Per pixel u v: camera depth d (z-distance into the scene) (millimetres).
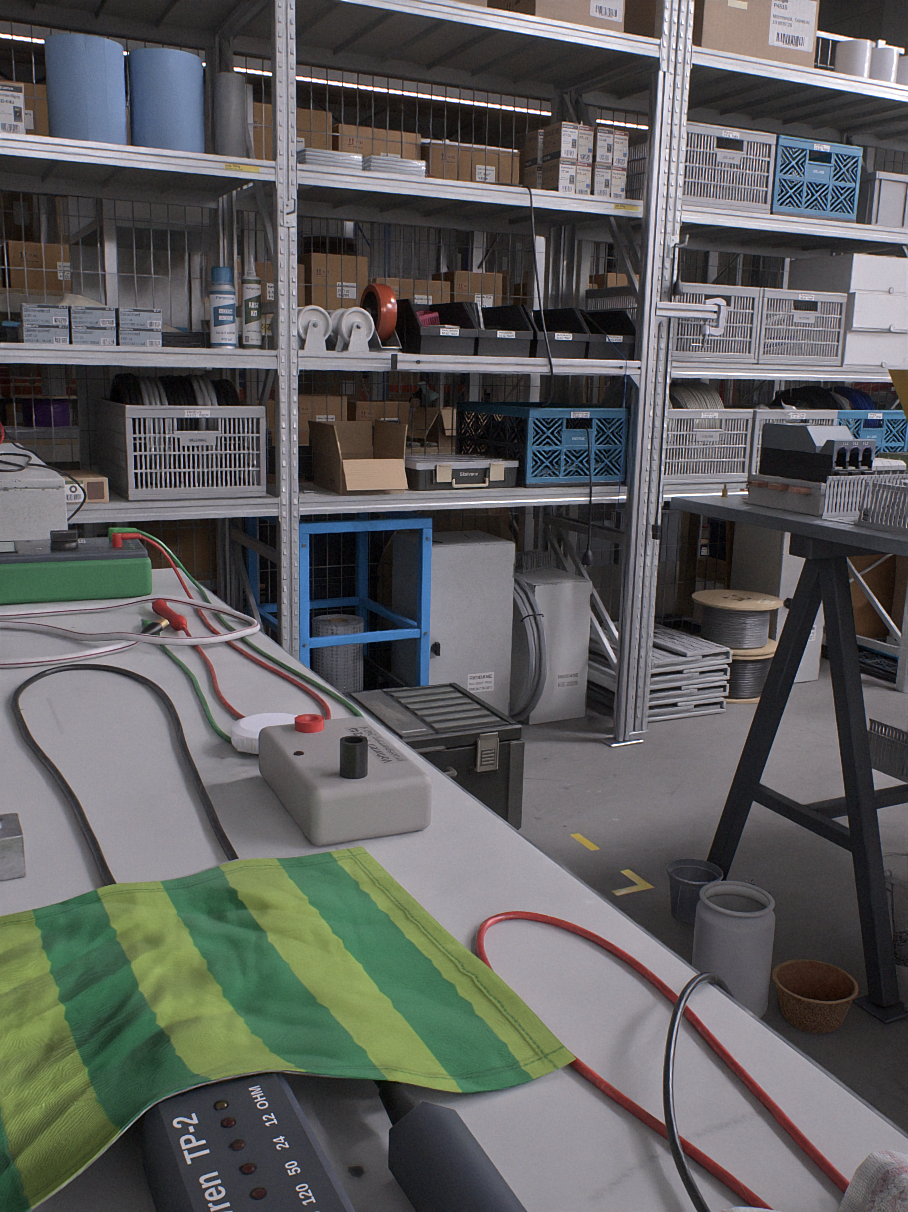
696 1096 378
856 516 2086
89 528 4022
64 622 1026
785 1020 1985
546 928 488
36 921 479
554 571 3718
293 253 2736
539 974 451
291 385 2805
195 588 1193
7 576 1083
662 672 3682
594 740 3456
